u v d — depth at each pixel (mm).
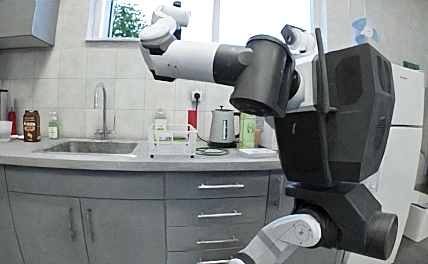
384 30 1819
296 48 585
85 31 1368
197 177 1021
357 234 434
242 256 745
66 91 1375
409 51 1911
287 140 545
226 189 1052
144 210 990
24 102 1319
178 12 730
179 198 1014
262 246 690
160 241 1016
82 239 945
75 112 1399
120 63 1428
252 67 427
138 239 996
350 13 1702
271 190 1096
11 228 868
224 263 1089
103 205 953
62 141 1249
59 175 904
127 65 1438
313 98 458
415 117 1186
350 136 429
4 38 1019
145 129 1498
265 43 431
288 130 536
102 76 1414
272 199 1102
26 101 1321
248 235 1097
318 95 461
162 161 955
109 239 970
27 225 886
